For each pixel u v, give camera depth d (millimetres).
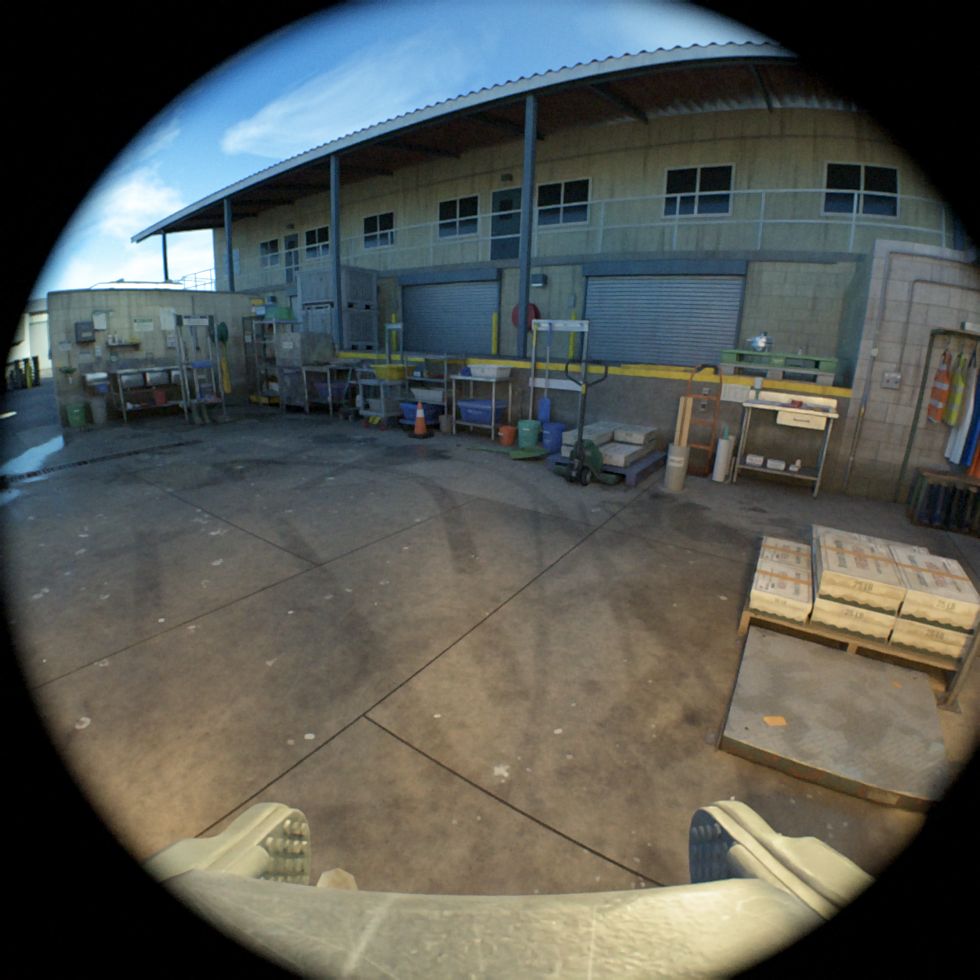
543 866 1136
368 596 2423
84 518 3200
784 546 2615
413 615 2272
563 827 1250
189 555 2749
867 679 1736
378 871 1096
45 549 2650
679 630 2230
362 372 7938
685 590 2613
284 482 4276
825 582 1955
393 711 1661
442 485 4374
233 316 9007
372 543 3061
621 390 5751
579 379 6013
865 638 1917
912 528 3709
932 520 3737
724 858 81
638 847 1189
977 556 3137
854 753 1377
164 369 7576
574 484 4578
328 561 2789
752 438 5077
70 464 4652
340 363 7778
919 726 1458
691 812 1293
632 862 1147
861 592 1886
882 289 3982
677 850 1177
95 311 6813
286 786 1317
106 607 2125
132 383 7202
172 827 1115
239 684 1725
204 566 2628
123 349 7386
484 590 2531
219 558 2738
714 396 5184
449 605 2373
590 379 5932
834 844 1145
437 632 2146
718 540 3336
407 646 2036
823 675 1773
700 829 92
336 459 5171
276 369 9146
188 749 1396
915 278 3835
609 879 1101
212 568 2611
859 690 1675
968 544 3374
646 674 1913
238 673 1785
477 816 1276
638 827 1250
